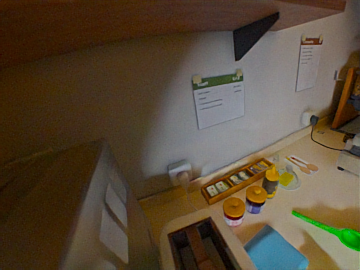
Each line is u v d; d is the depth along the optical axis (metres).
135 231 0.262
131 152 0.444
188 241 0.268
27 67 0.265
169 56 0.376
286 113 0.657
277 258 0.304
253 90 0.524
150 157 0.475
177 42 0.368
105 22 0.195
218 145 0.560
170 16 0.230
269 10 0.250
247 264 0.192
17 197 0.148
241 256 0.204
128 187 0.348
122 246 0.174
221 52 0.422
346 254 0.275
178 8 0.202
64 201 0.133
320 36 0.548
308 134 0.798
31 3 0.113
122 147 0.427
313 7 0.243
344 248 0.286
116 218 0.199
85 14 0.157
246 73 0.484
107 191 0.204
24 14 0.120
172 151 0.496
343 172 0.491
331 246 0.298
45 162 0.231
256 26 0.323
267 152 0.686
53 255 0.083
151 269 0.255
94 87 0.338
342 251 0.282
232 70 0.460
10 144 0.304
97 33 0.229
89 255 0.107
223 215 0.421
